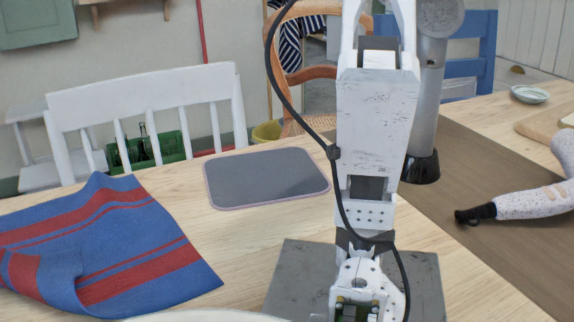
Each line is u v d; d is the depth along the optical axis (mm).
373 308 288
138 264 454
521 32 2148
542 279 406
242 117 878
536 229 485
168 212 546
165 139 2192
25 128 1899
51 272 408
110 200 539
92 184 571
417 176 592
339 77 251
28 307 389
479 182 594
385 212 348
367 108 268
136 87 773
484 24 1053
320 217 535
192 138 2313
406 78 244
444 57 532
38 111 1693
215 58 2180
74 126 732
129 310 382
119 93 760
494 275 421
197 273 441
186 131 844
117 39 1929
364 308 291
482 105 883
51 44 1804
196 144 2319
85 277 432
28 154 1800
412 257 439
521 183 586
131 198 573
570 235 467
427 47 523
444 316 362
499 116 825
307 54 4422
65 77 1893
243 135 889
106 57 1941
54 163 1780
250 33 2204
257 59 2284
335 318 302
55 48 1820
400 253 446
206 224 526
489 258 445
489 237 479
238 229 516
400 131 281
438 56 525
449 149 695
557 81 1046
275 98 2432
